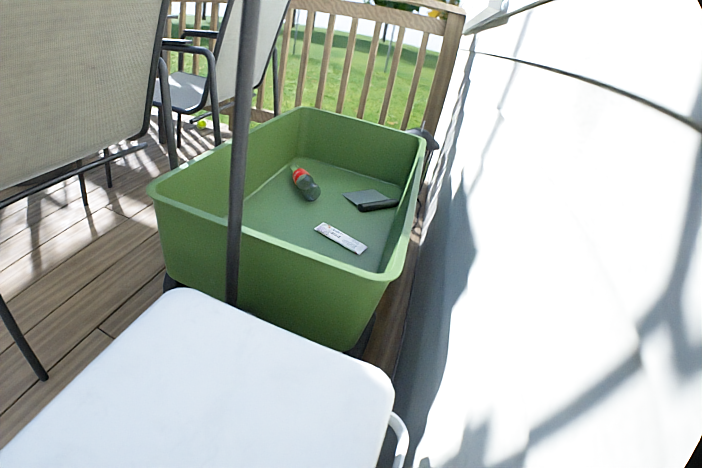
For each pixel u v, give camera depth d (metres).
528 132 0.401
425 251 1.124
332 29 1.667
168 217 0.648
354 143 1.280
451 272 0.650
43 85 0.547
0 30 0.408
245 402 0.340
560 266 0.240
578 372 0.161
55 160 0.677
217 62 1.056
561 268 0.237
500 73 0.671
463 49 1.722
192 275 0.712
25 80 0.507
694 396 0.055
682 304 0.085
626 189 0.161
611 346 0.139
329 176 1.276
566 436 0.140
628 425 0.095
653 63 0.126
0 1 0.376
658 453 0.063
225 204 0.960
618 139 0.181
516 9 0.558
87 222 1.224
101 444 0.274
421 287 0.951
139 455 0.274
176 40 0.989
